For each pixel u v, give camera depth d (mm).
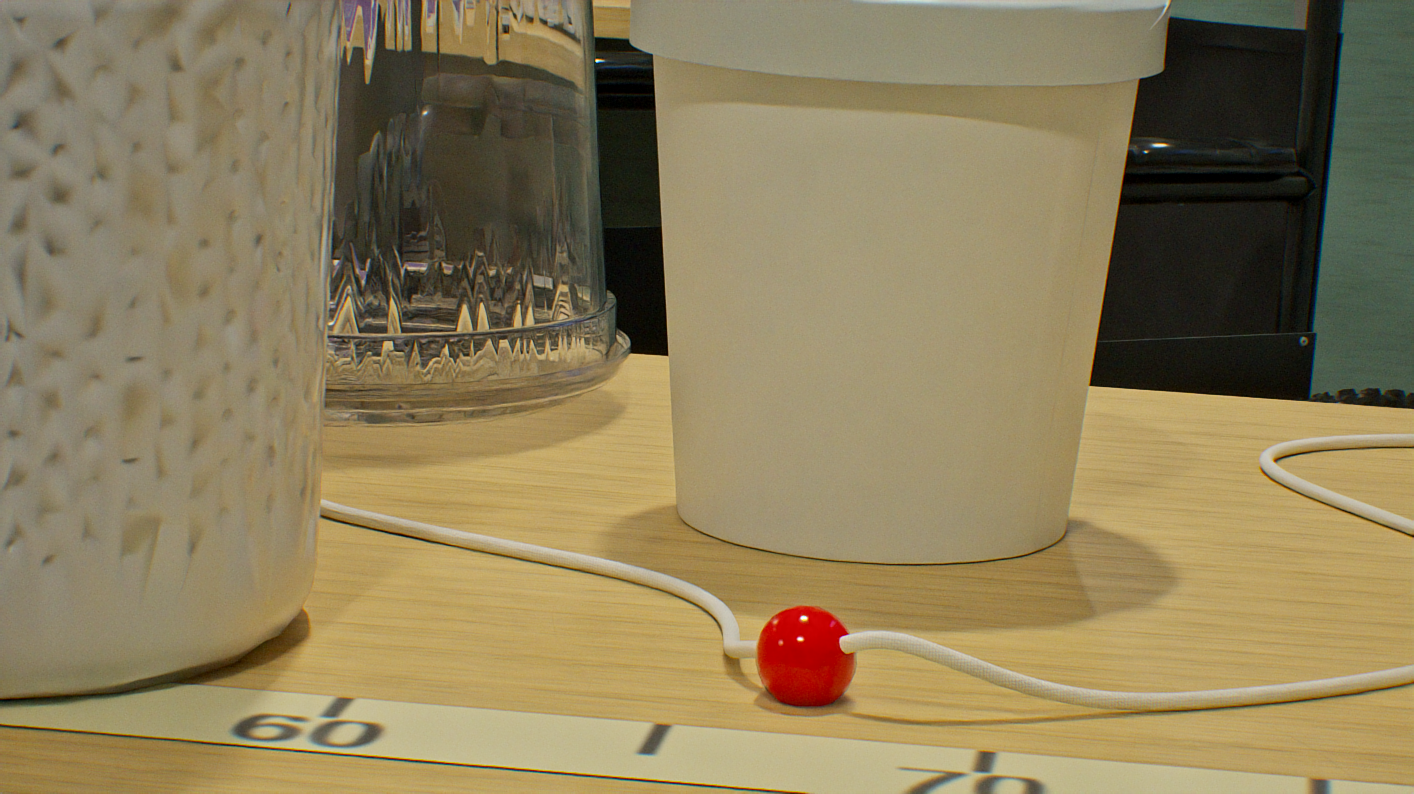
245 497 623
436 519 745
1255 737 622
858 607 693
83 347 596
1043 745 613
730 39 705
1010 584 715
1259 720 632
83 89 587
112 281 596
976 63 696
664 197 741
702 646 662
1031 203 713
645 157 4116
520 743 599
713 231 723
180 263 603
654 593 697
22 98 584
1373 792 594
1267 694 641
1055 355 728
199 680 628
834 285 712
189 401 609
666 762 593
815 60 698
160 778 575
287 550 638
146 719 603
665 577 698
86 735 595
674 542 736
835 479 722
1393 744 622
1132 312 2814
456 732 604
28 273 589
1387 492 807
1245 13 4000
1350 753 616
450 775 583
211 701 615
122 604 608
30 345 592
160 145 597
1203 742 618
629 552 726
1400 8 3976
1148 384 2571
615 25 3485
